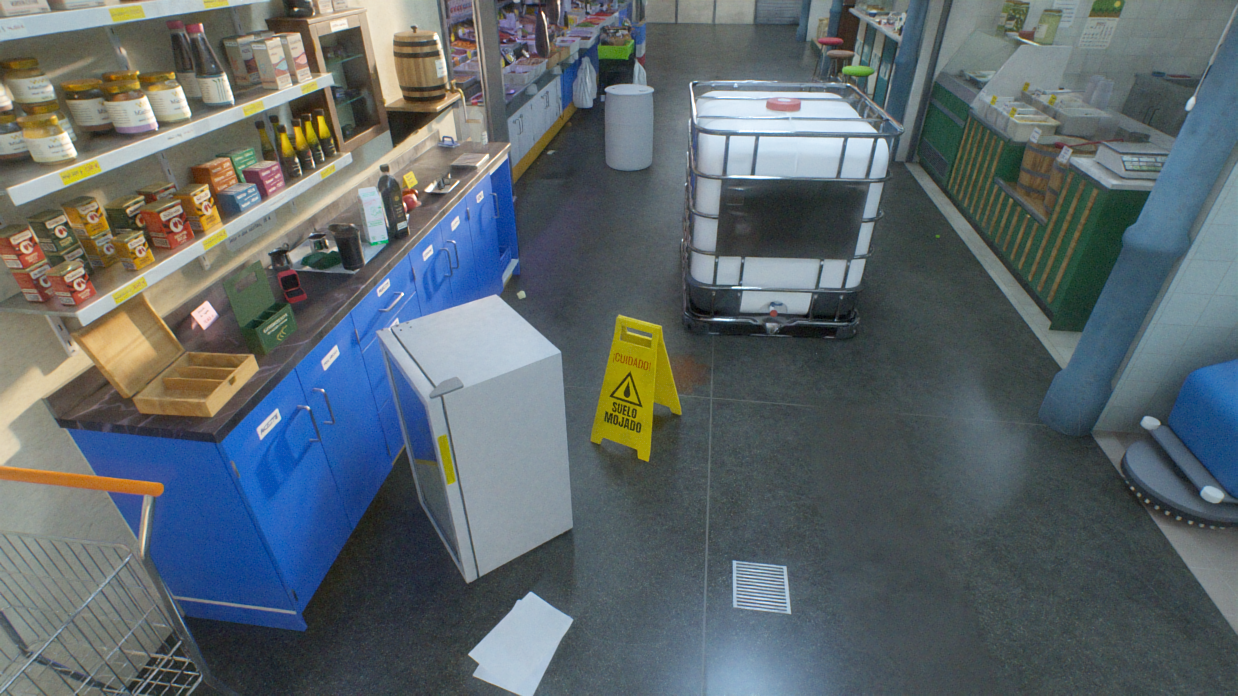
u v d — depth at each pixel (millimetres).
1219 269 2534
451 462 1980
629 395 2800
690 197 3527
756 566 2385
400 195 2607
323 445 2146
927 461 2846
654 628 2162
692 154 3492
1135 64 5832
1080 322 3736
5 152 1451
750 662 2062
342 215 2906
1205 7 5531
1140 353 2778
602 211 5387
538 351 2045
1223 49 2185
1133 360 2800
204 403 1672
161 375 1769
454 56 5866
